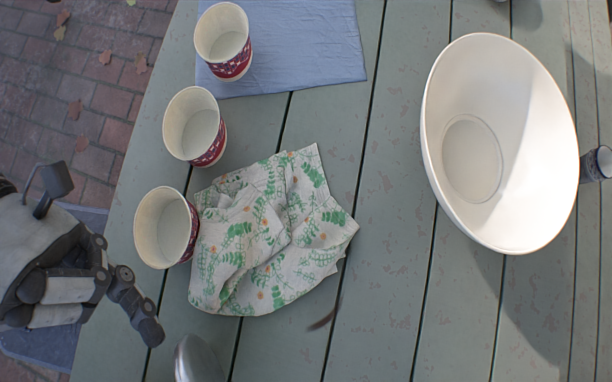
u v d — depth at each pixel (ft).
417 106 1.450
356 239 1.326
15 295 0.627
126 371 1.203
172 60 1.505
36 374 3.359
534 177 1.227
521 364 1.202
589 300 2.200
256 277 1.235
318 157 1.380
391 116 1.439
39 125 4.077
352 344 1.238
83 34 4.394
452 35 1.537
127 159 1.399
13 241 0.648
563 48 1.534
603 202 2.372
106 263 0.900
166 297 1.272
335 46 1.505
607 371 2.075
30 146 4.008
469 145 1.382
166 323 1.249
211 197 1.317
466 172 1.356
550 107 1.170
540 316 1.243
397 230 1.333
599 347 2.118
